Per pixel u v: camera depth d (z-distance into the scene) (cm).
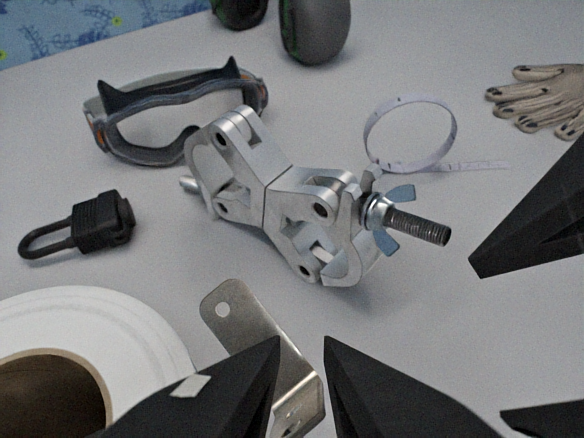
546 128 45.5
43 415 22.1
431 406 8.1
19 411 20.7
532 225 10.7
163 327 19.4
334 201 25.5
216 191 35.6
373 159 40.5
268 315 16.0
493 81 52.3
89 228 34.3
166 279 34.0
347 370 10.3
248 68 56.9
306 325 30.8
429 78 53.3
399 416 7.7
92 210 35.6
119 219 35.2
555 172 10.6
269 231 32.2
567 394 26.6
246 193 32.9
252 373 10.1
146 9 66.2
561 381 27.1
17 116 51.6
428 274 33.3
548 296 31.5
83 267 35.2
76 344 18.8
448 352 28.9
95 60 60.8
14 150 46.8
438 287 32.5
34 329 19.4
